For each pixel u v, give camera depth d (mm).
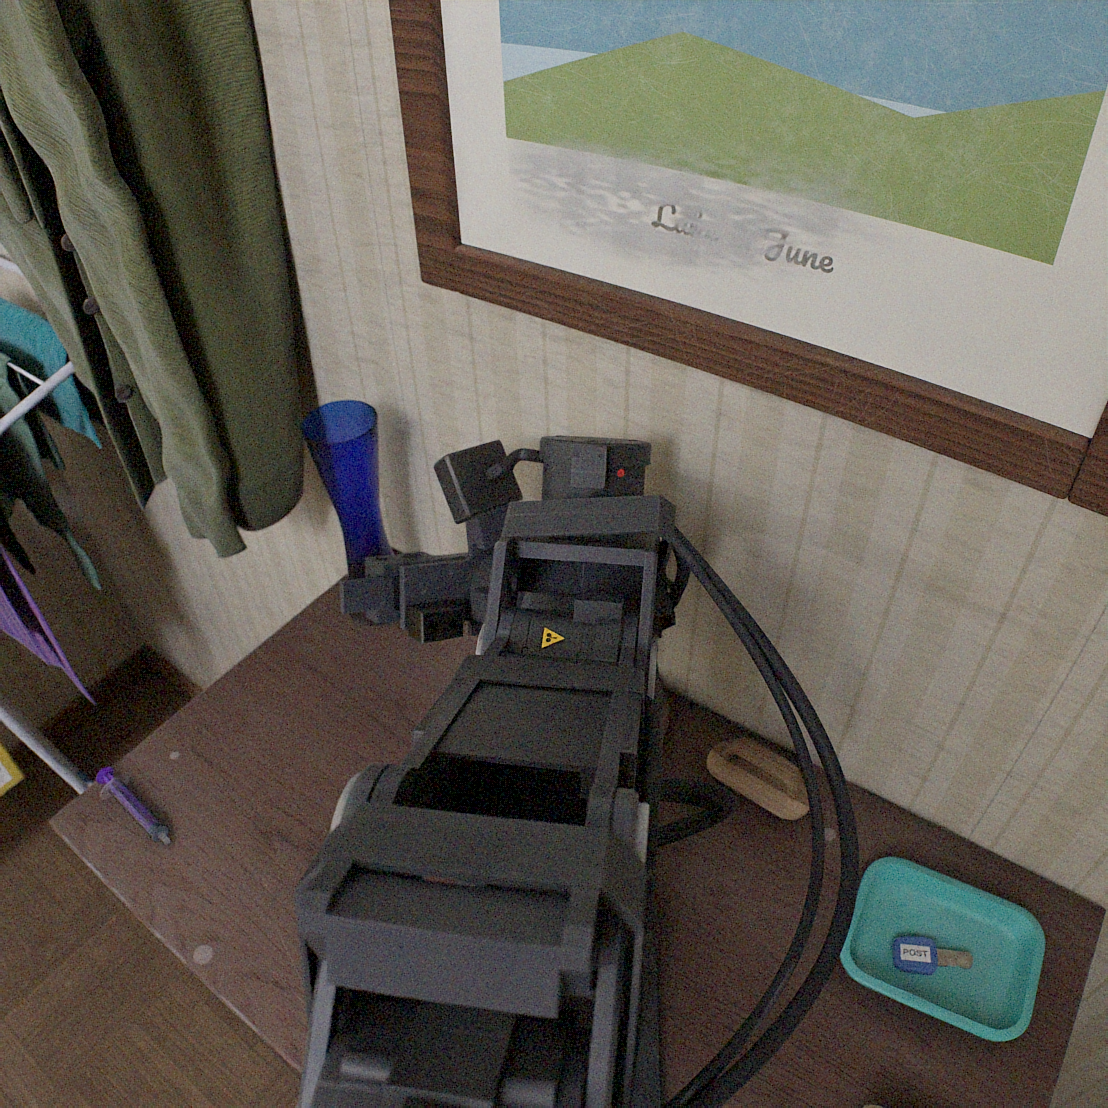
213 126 595
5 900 1393
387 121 552
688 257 469
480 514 546
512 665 350
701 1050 513
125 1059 1204
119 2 476
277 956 563
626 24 407
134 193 549
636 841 220
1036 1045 500
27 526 1438
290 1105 1163
